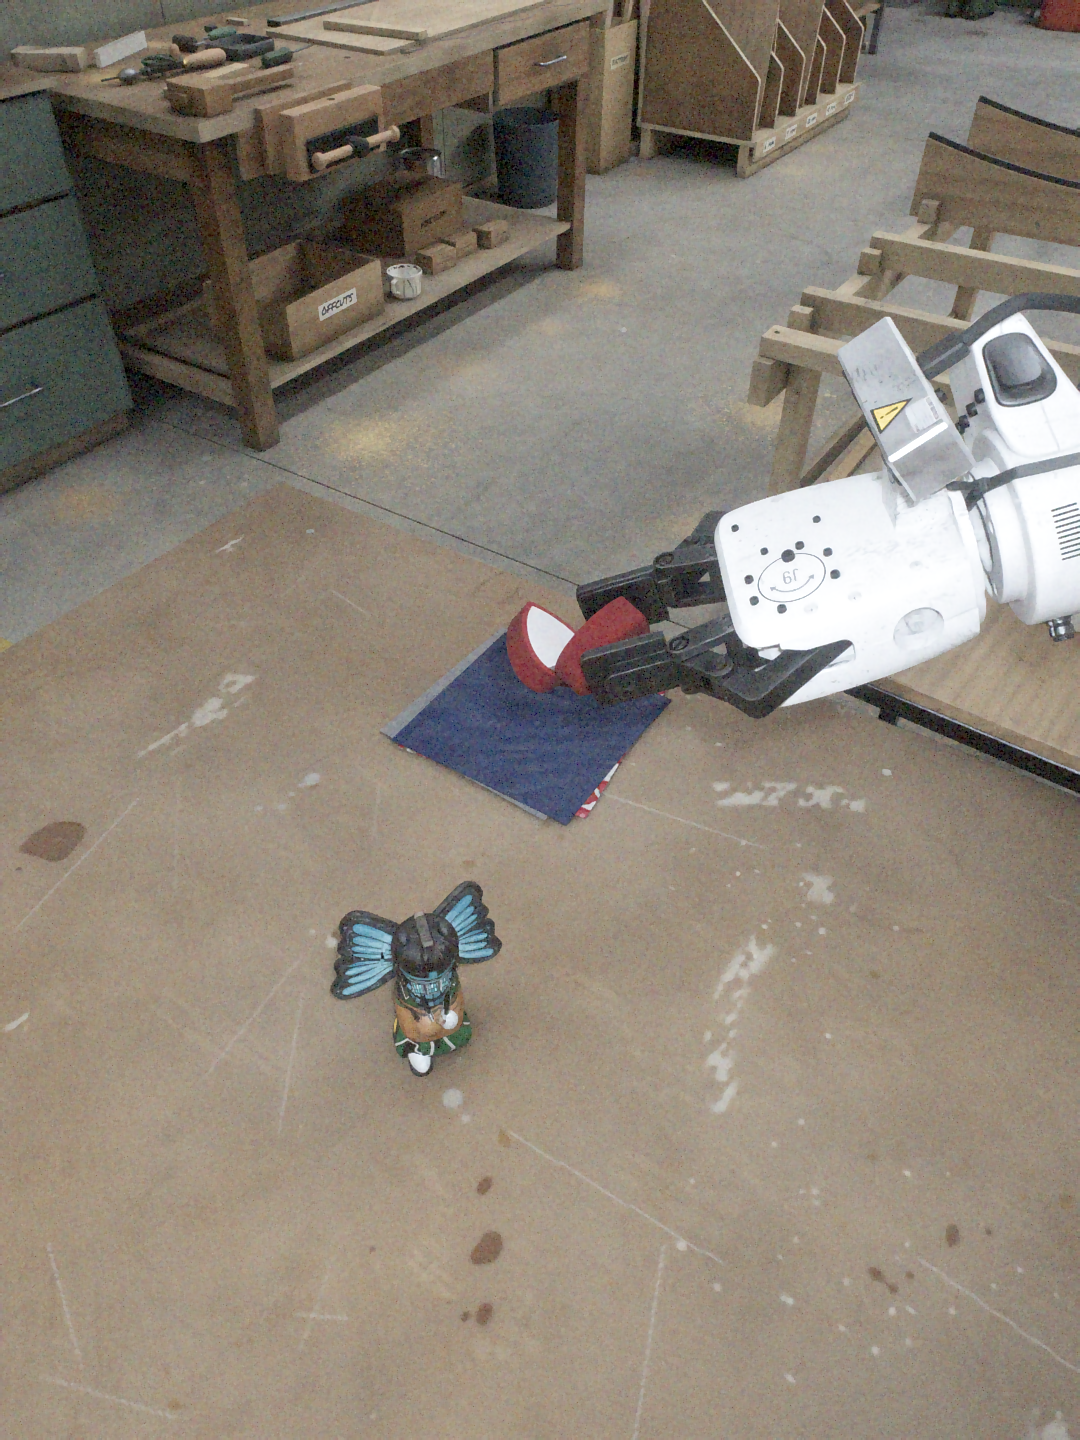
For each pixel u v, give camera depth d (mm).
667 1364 581
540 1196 646
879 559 455
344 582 1102
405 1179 653
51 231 2526
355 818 866
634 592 523
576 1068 706
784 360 2047
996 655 977
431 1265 617
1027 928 789
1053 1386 576
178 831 856
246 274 2614
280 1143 669
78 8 2810
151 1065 708
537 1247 625
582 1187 650
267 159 2471
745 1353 585
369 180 3894
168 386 3169
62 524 2629
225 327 2683
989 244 2976
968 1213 640
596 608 529
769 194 4434
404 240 3448
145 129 2398
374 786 892
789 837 852
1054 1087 698
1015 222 2519
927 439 393
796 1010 738
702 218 4228
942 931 787
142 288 3277
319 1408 566
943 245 2317
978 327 423
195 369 2926
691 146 4918
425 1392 572
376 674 996
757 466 2841
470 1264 618
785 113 4777
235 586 1096
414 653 1019
